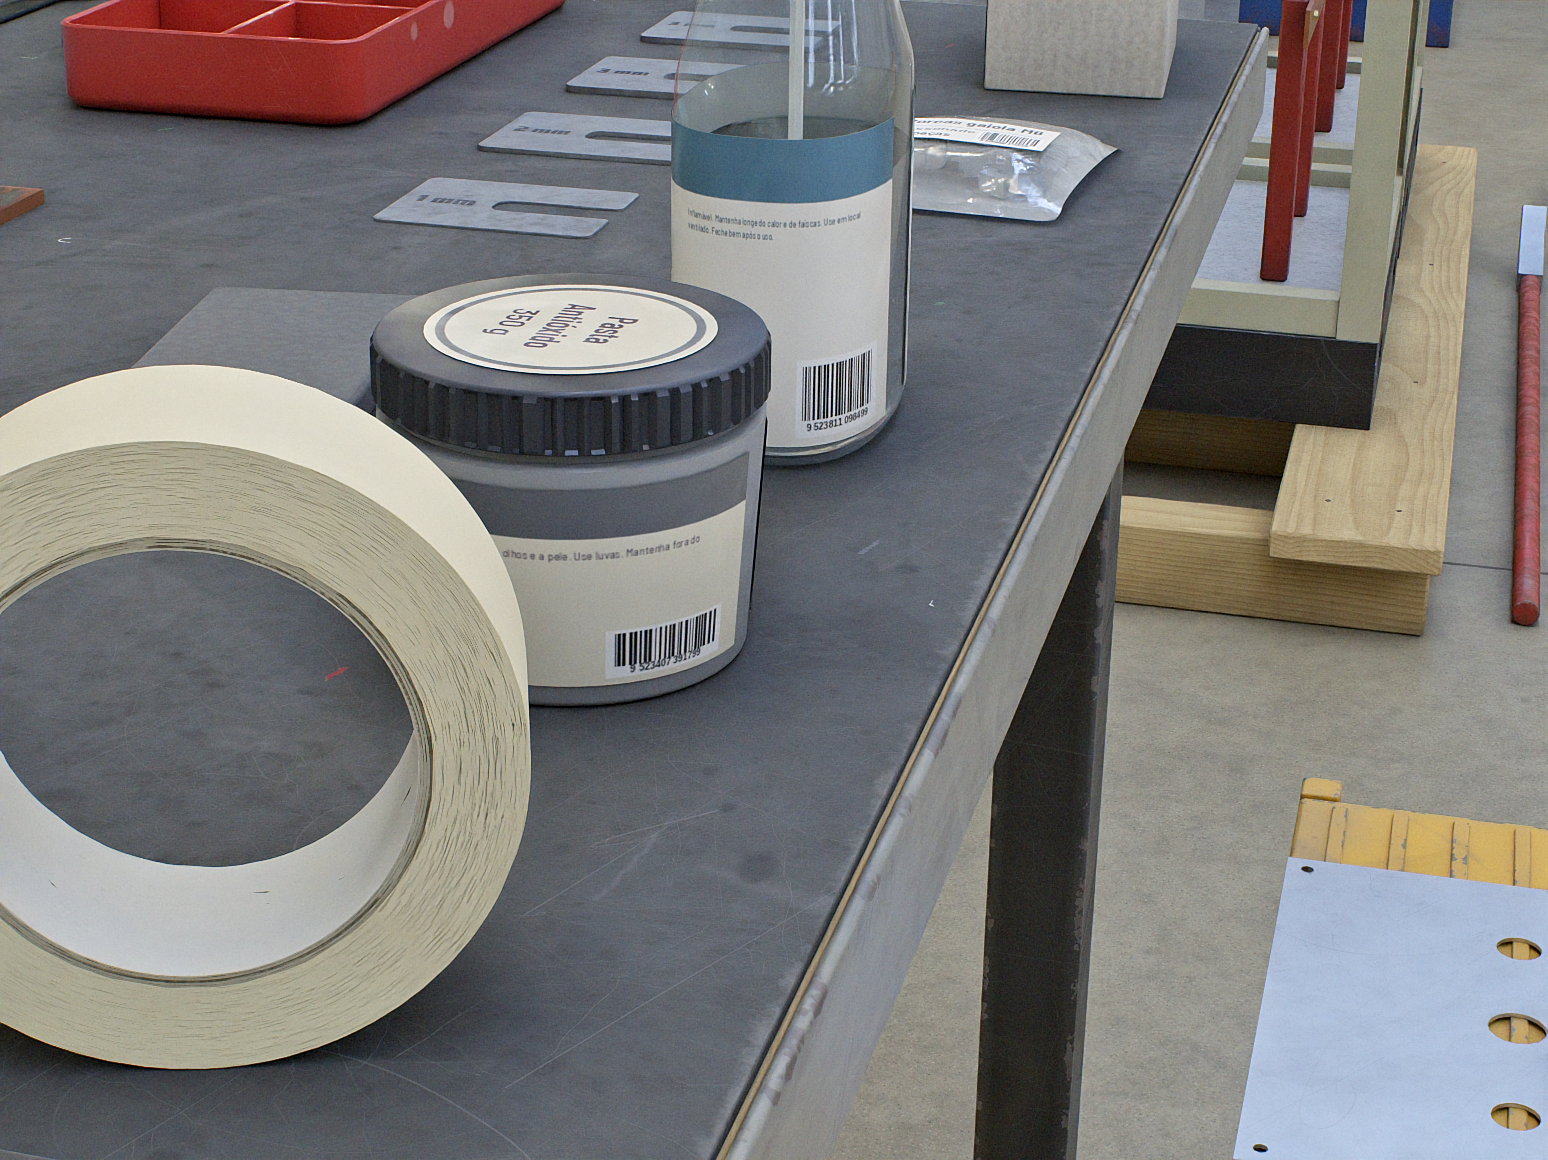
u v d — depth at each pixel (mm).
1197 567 2787
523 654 460
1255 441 3161
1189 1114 1966
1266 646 2729
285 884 475
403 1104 450
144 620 630
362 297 824
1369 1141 1100
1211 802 2416
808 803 551
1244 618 2793
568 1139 441
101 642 618
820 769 565
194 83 1077
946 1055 2034
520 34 1242
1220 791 2436
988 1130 1446
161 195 976
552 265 900
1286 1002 1197
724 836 537
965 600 647
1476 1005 1196
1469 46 5458
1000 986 1412
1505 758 2504
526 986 485
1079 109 1119
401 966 454
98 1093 451
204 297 863
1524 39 5534
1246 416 2997
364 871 460
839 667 611
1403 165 3440
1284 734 2545
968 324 847
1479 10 5809
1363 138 2851
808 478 721
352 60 1062
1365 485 2813
